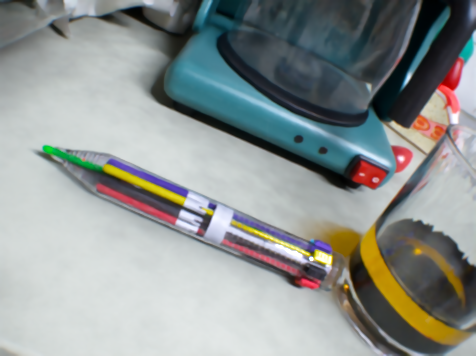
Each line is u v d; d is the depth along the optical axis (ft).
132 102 0.848
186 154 0.789
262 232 0.615
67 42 0.931
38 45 0.869
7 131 0.633
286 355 0.538
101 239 0.559
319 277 0.606
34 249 0.500
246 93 0.825
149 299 0.520
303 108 0.834
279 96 0.829
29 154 0.617
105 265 0.530
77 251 0.527
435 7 0.947
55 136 0.673
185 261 0.593
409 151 1.073
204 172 0.770
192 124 0.878
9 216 0.519
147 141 0.769
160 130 0.813
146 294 0.524
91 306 0.477
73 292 0.481
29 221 0.528
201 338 0.508
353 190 0.953
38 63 0.816
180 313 0.523
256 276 0.627
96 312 0.474
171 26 1.190
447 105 1.245
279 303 0.604
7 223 0.509
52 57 0.855
